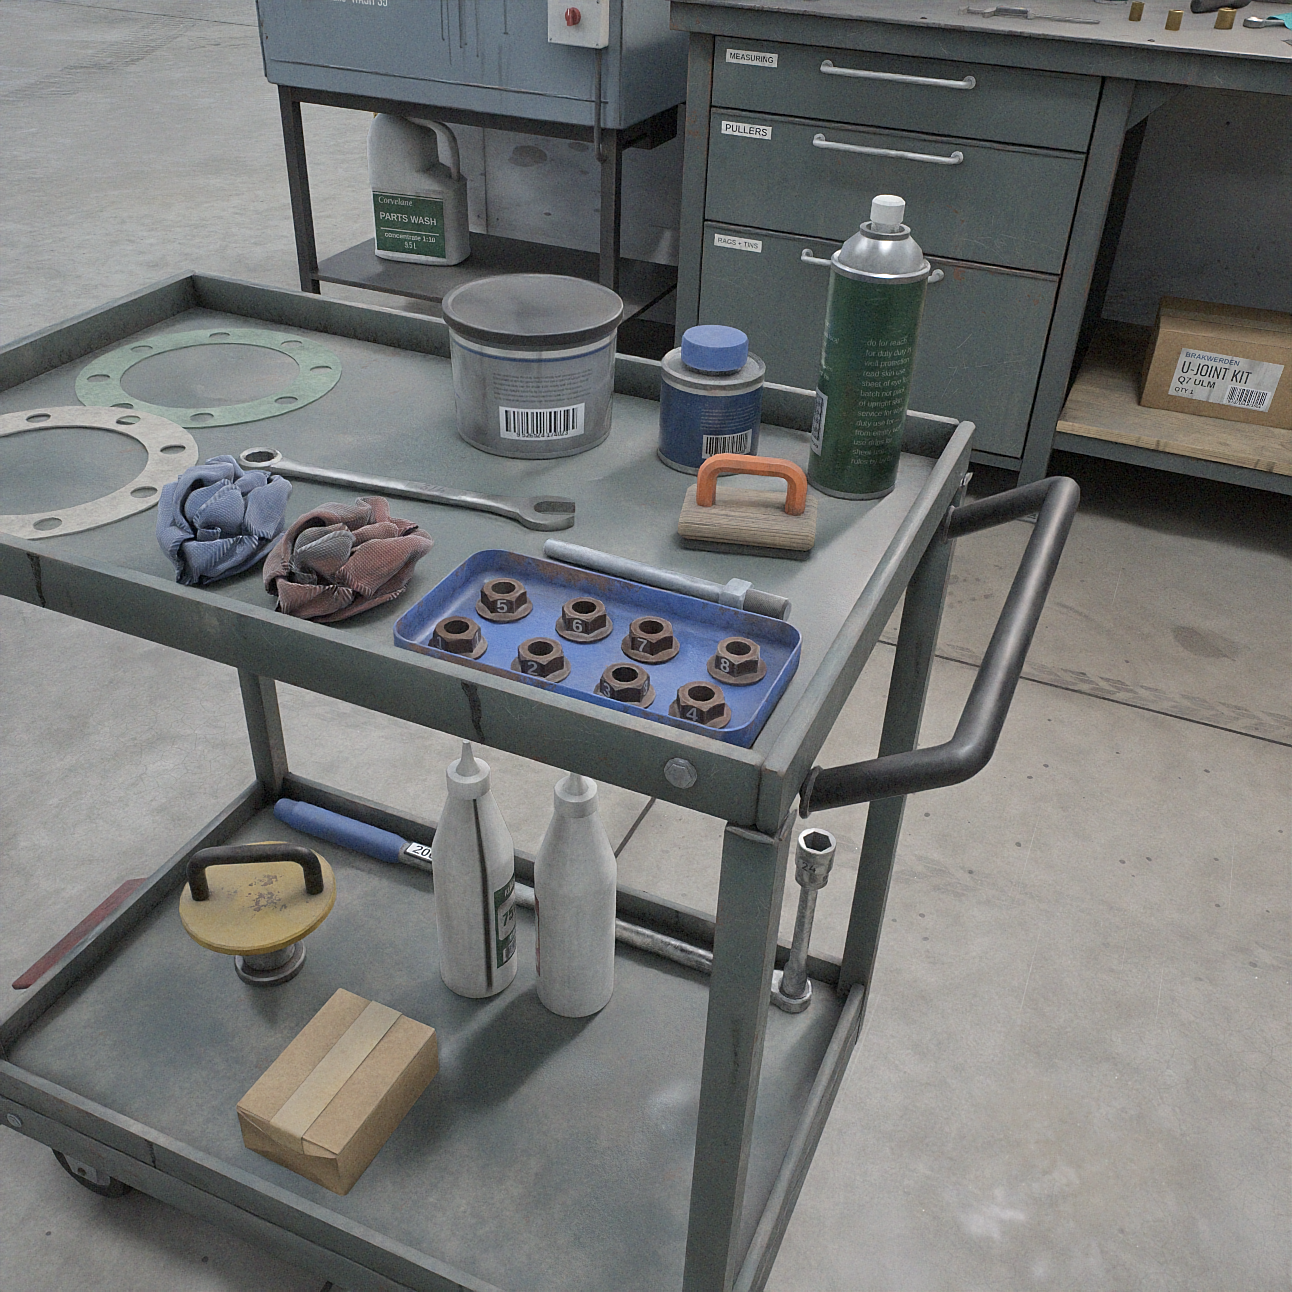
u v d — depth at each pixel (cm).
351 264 325.6
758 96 241.7
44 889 167.4
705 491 85.5
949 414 258.0
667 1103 120.2
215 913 124.6
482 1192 112.0
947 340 250.6
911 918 168.6
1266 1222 134.1
